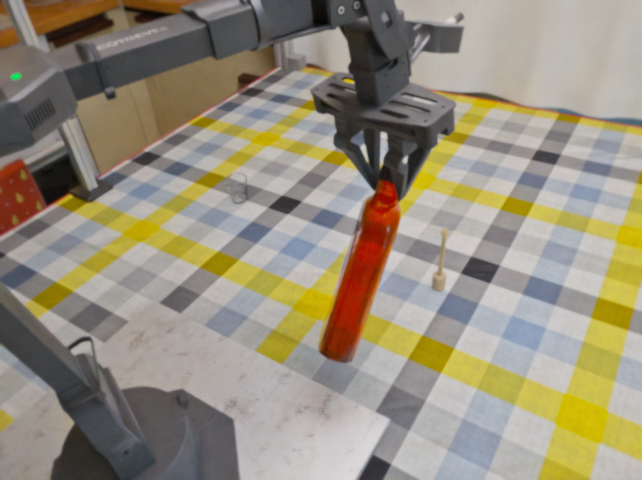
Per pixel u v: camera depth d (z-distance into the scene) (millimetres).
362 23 446
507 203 938
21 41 860
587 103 1151
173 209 993
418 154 513
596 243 842
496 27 1184
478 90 1289
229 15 350
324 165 1078
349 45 456
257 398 649
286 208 971
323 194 998
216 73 1848
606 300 748
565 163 1024
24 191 1741
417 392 653
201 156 1139
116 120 2039
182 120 2107
